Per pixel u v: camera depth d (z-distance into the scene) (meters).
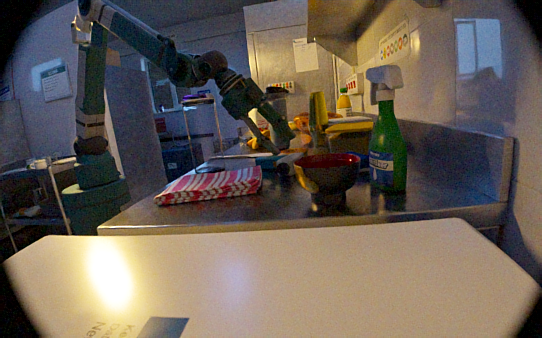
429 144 0.578
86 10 0.823
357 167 0.406
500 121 0.355
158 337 0.182
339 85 2.148
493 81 0.359
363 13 1.023
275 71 2.390
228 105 0.731
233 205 0.479
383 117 0.442
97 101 0.998
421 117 0.648
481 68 0.383
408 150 0.714
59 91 1.849
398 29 0.720
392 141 0.428
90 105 0.973
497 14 0.315
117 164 2.042
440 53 0.510
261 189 0.555
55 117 1.926
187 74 0.725
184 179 0.644
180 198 0.525
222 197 0.527
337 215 0.386
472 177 0.417
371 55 1.062
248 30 2.323
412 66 0.665
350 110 1.314
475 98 0.413
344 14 1.021
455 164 0.471
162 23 4.063
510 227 0.346
